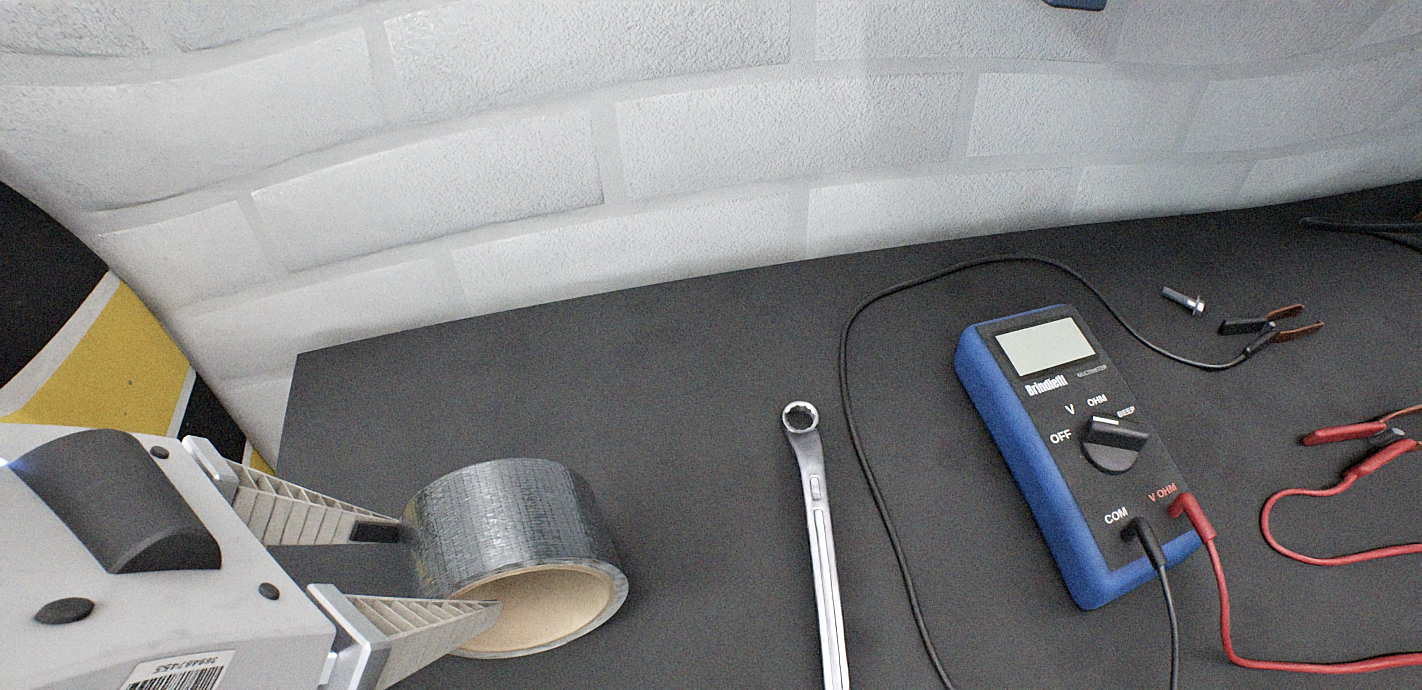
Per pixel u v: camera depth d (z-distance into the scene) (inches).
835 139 17.71
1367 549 12.70
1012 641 12.27
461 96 14.67
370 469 15.35
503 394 16.71
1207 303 18.06
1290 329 17.25
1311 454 14.34
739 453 15.48
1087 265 19.14
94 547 4.87
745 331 17.76
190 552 5.31
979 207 20.40
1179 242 19.95
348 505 10.71
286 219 15.62
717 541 14.13
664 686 12.17
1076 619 12.38
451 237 17.56
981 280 18.75
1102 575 11.51
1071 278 18.77
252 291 16.97
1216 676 11.12
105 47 11.52
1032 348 15.00
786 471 15.15
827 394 16.43
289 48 12.46
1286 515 13.29
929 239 21.03
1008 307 18.06
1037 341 15.13
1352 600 11.99
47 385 12.51
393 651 7.24
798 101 16.66
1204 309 17.90
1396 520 13.15
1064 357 14.80
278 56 12.48
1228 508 13.56
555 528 10.66
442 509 10.57
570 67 14.81
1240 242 20.03
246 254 15.98
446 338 17.97
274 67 12.63
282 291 17.29
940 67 16.53
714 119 16.64
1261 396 15.65
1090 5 7.19
